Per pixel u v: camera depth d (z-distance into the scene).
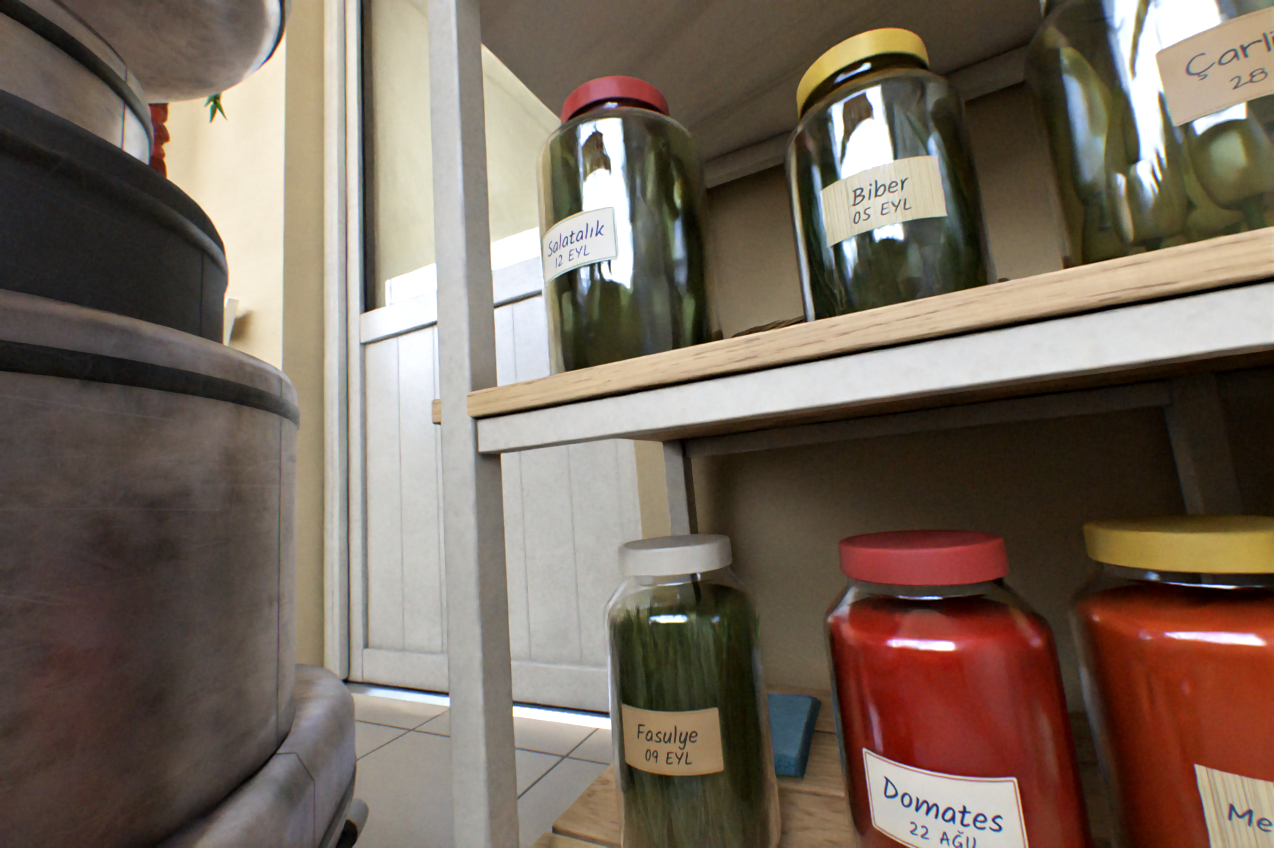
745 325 0.721
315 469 1.237
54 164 0.250
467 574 0.342
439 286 0.378
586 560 0.958
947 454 0.601
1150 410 0.526
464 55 0.401
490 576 0.349
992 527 0.576
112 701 0.214
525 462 1.039
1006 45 0.560
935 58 0.570
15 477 0.196
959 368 0.233
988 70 0.574
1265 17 0.231
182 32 0.395
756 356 0.270
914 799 0.265
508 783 0.338
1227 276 0.194
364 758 0.835
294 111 1.314
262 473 0.306
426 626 1.117
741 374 0.278
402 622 1.149
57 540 0.204
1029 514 0.563
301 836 0.285
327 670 0.461
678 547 0.386
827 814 0.404
